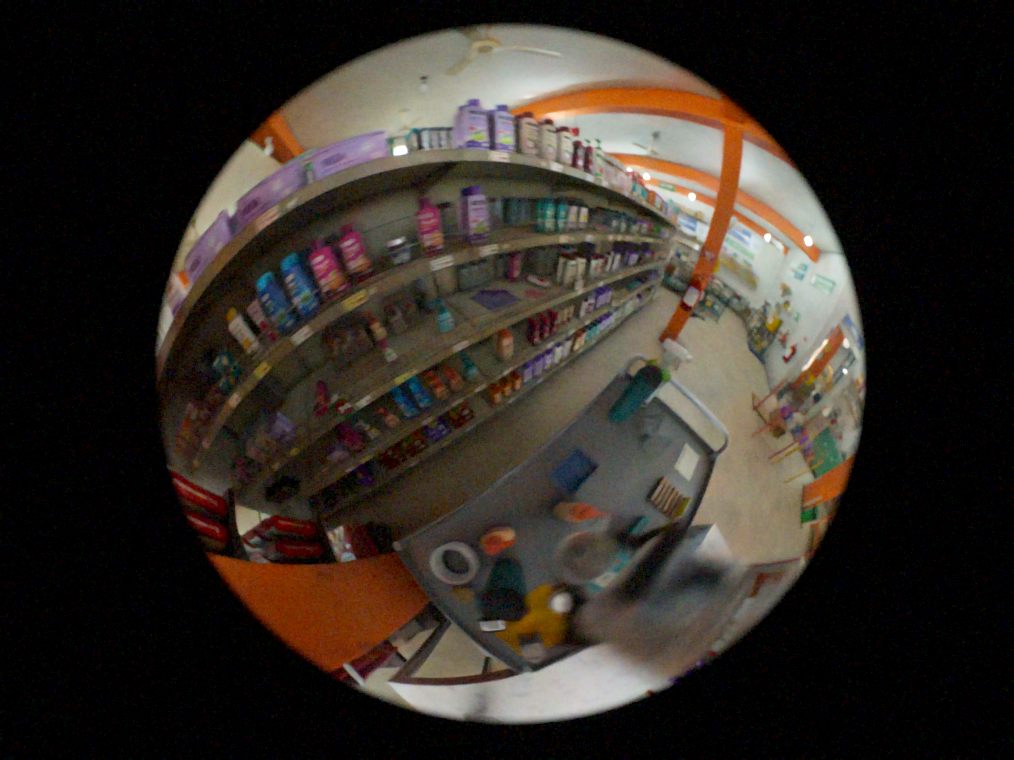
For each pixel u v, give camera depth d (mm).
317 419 507
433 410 933
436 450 1161
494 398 1289
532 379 1490
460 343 753
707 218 2587
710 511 751
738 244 2155
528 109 946
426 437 1187
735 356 1944
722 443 1114
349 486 884
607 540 138
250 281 218
